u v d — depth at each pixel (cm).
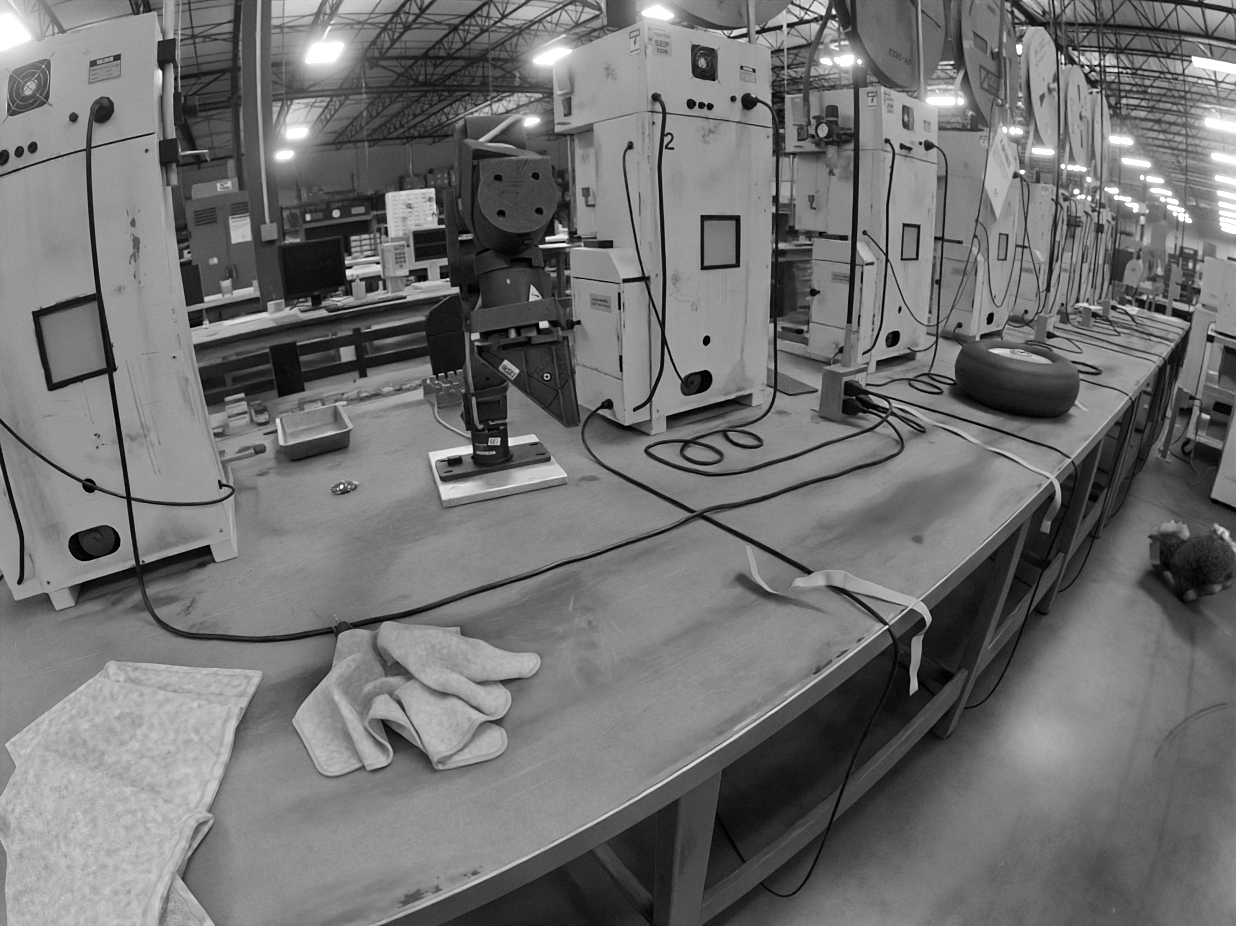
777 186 103.2
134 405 60.8
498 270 48.6
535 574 72.1
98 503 60.5
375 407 135.9
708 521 83.6
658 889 67.9
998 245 181.1
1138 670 134.0
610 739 48.8
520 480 93.4
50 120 42.4
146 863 29.4
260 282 338.9
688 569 72.9
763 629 61.7
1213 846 73.5
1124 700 125.2
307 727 47.5
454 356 213.1
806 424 117.7
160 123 56.2
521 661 55.9
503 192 41.2
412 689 50.4
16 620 56.0
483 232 44.2
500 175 41.1
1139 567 181.1
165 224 59.2
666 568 73.3
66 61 40.5
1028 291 223.8
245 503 90.8
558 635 62.0
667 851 61.7
